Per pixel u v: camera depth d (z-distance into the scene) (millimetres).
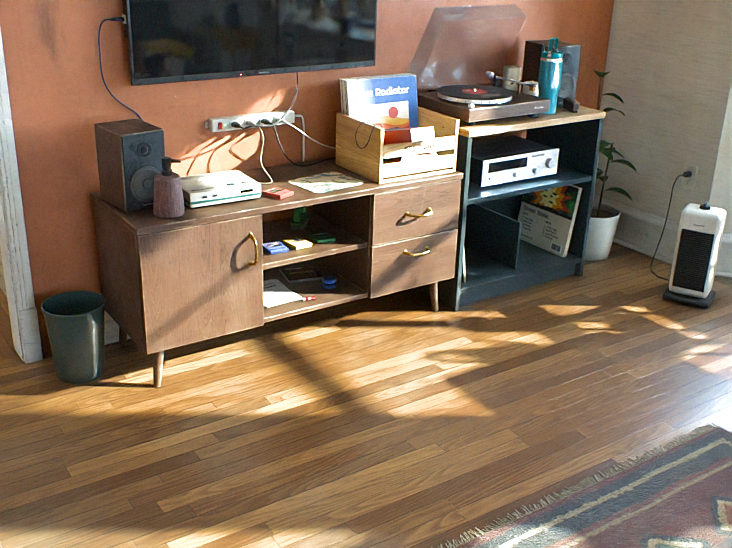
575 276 3953
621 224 4333
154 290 2771
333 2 3216
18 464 2521
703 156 3891
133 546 2215
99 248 3039
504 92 3491
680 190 4025
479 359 3194
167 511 2346
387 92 3357
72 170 2955
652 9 3964
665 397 2980
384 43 3486
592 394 2985
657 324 3512
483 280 3645
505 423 2799
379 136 3109
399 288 3355
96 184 3017
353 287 3342
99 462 2542
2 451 2578
